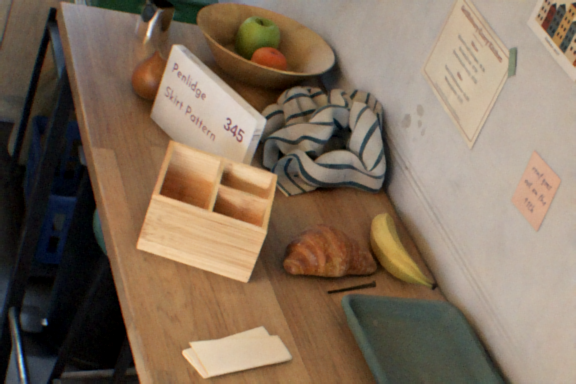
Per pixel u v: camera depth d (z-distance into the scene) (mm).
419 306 1584
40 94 3034
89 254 2441
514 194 1560
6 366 2327
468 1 1714
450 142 1716
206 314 1429
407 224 1798
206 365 1337
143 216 1546
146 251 1485
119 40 1938
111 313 2508
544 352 1470
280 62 1990
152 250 1484
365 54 1984
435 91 1764
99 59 1856
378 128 1845
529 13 1576
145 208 1563
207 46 2049
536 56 1551
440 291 1685
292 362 1420
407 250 1742
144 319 1373
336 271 1583
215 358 1354
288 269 1563
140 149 1680
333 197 1785
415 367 1504
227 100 1648
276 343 1425
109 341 2551
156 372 1305
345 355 1473
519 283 1532
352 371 1452
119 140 1678
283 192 1736
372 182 1827
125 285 1412
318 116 1809
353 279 1622
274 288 1531
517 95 1581
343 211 1763
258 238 1482
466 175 1670
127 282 1417
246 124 1630
